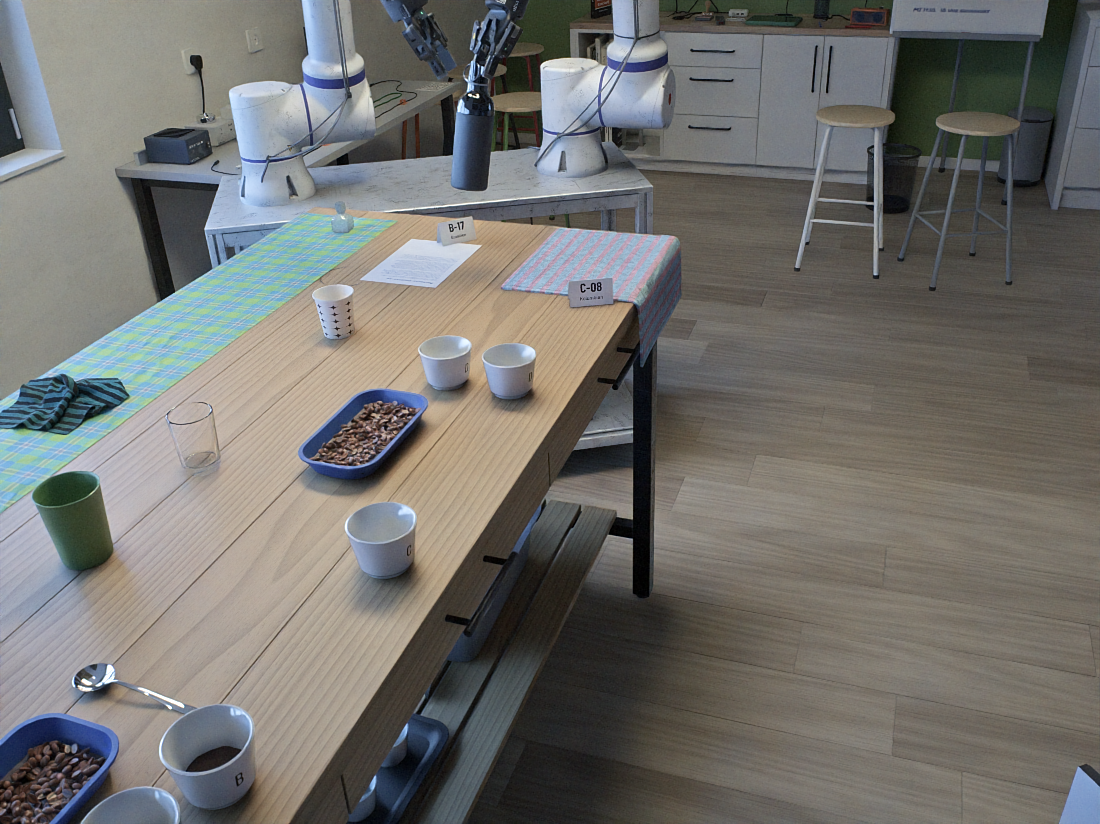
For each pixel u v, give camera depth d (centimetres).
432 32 186.6
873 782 208.8
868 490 299.1
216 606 119.2
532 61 613.5
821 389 352.5
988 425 328.0
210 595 121.0
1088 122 477.5
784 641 245.7
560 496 302.3
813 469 309.7
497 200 262.6
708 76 539.9
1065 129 489.6
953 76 541.6
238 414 158.8
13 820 92.7
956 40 532.6
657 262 205.4
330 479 141.8
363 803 173.0
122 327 188.4
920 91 550.6
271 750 100.1
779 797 206.5
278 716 103.9
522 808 206.6
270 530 131.9
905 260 450.9
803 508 292.5
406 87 425.9
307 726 102.6
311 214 240.7
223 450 149.6
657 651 244.4
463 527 131.0
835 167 541.4
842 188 540.5
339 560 126.0
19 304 307.3
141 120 345.6
